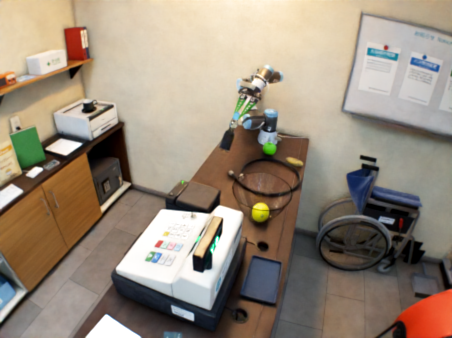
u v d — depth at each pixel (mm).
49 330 1435
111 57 2057
